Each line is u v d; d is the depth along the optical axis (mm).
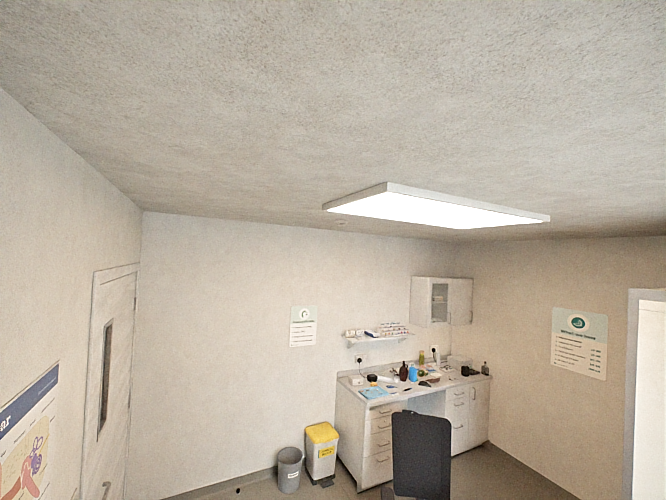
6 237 610
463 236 3027
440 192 1219
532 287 3022
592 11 336
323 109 587
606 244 2503
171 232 2371
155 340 2327
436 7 341
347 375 3134
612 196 1144
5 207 601
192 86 529
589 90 482
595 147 702
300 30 386
